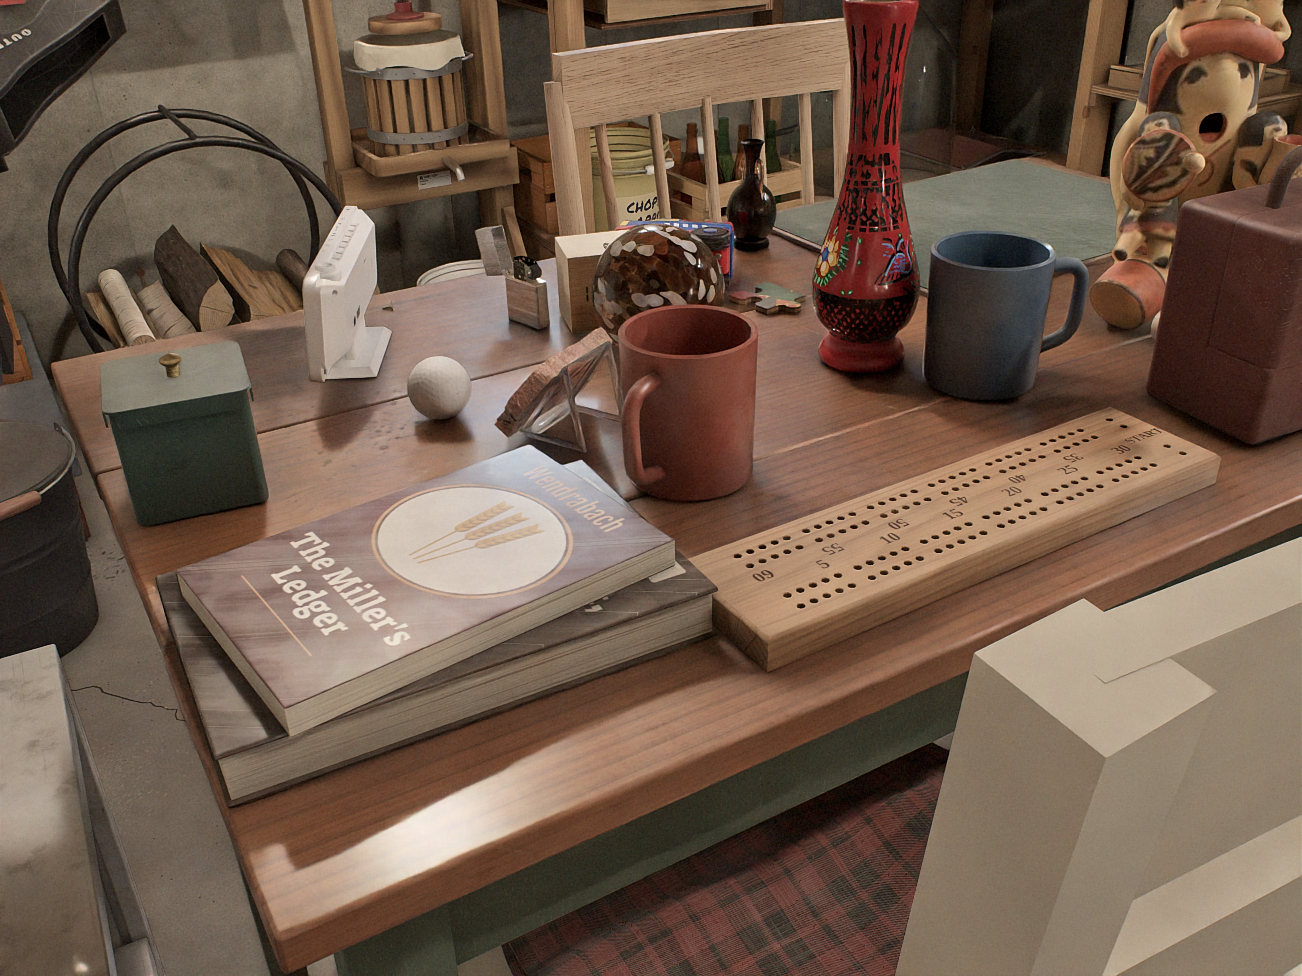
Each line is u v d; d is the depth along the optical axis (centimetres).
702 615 60.0
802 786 65.2
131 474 69.6
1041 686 24.4
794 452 77.5
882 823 78.3
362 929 47.2
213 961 134.3
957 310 80.6
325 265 83.3
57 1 46.1
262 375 90.4
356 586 57.3
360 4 274.6
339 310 83.1
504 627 55.4
